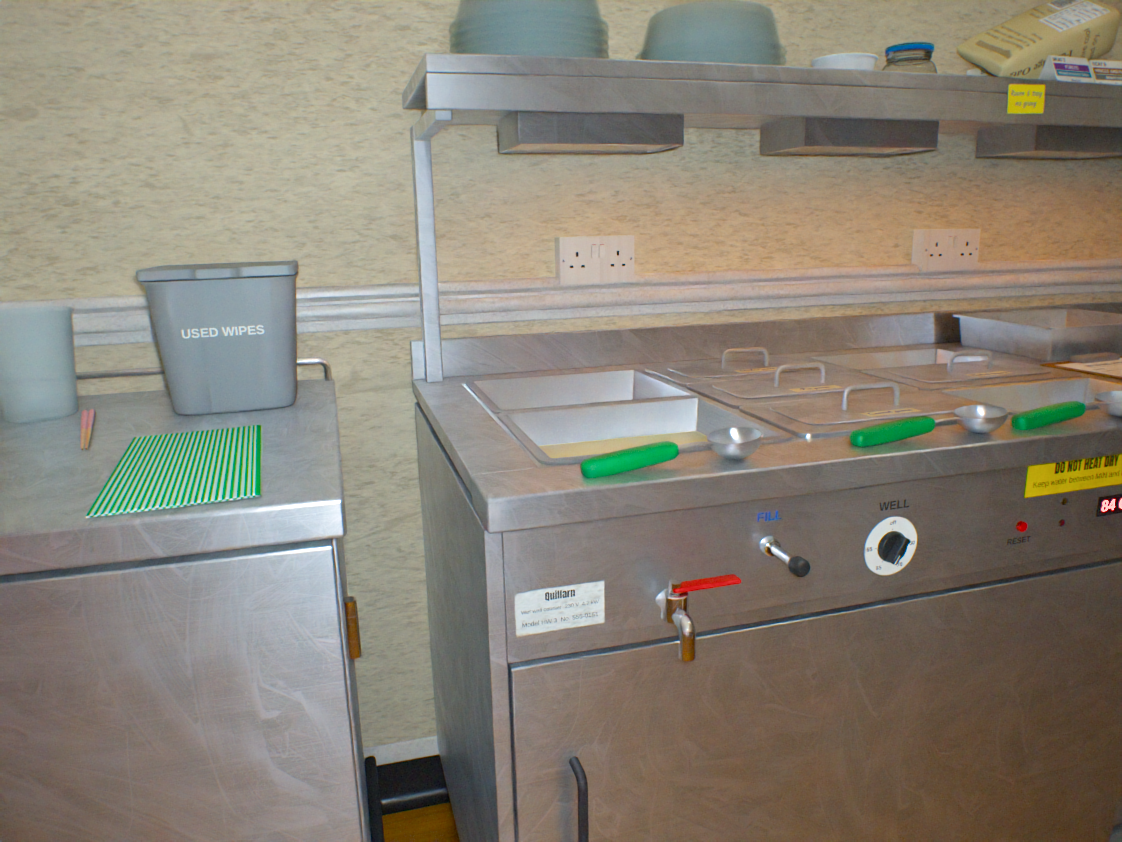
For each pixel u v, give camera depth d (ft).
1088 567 3.567
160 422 3.498
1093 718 3.798
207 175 4.312
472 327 4.890
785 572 3.074
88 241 4.224
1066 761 3.814
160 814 2.509
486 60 3.424
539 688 2.919
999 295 5.866
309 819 2.653
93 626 2.327
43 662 2.310
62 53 4.002
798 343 5.358
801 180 5.264
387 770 5.383
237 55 4.222
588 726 3.013
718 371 4.590
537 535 2.757
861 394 3.956
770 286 5.305
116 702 2.394
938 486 3.186
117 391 4.426
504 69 3.452
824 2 5.036
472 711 3.387
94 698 2.374
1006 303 5.936
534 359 4.887
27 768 2.364
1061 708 3.717
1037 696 3.652
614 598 2.894
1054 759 3.786
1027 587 3.478
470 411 3.867
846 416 3.462
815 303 5.461
